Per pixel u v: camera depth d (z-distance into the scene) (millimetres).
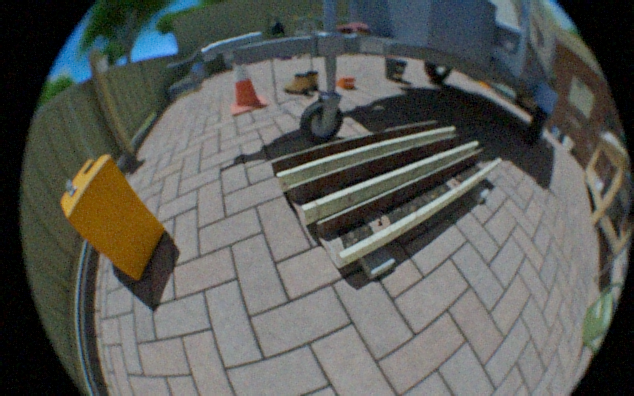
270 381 305
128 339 279
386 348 355
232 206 639
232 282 466
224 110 1289
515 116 1675
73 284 237
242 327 389
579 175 921
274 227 580
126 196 369
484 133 1057
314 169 572
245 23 2768
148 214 470
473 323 356
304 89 1310
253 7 2520
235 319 400
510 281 409
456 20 438
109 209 304
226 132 1017
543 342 215
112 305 334
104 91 515
